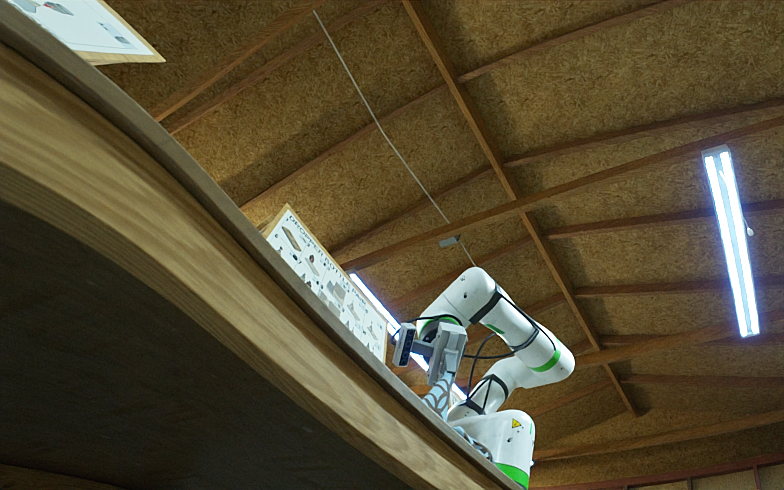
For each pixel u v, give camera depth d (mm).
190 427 621
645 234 2798
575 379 4058
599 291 3261
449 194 2721
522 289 3356
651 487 3744
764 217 2393
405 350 833
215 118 2213
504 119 2528
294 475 712
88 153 253
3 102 232
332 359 406
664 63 1983
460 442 552
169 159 287
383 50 2239
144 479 833
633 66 2047
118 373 517
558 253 3205
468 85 2432
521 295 3386
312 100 2295
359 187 2654
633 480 3783
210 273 306
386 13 2133
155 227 275
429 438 511
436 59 2214
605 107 2262
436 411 697
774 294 2770
